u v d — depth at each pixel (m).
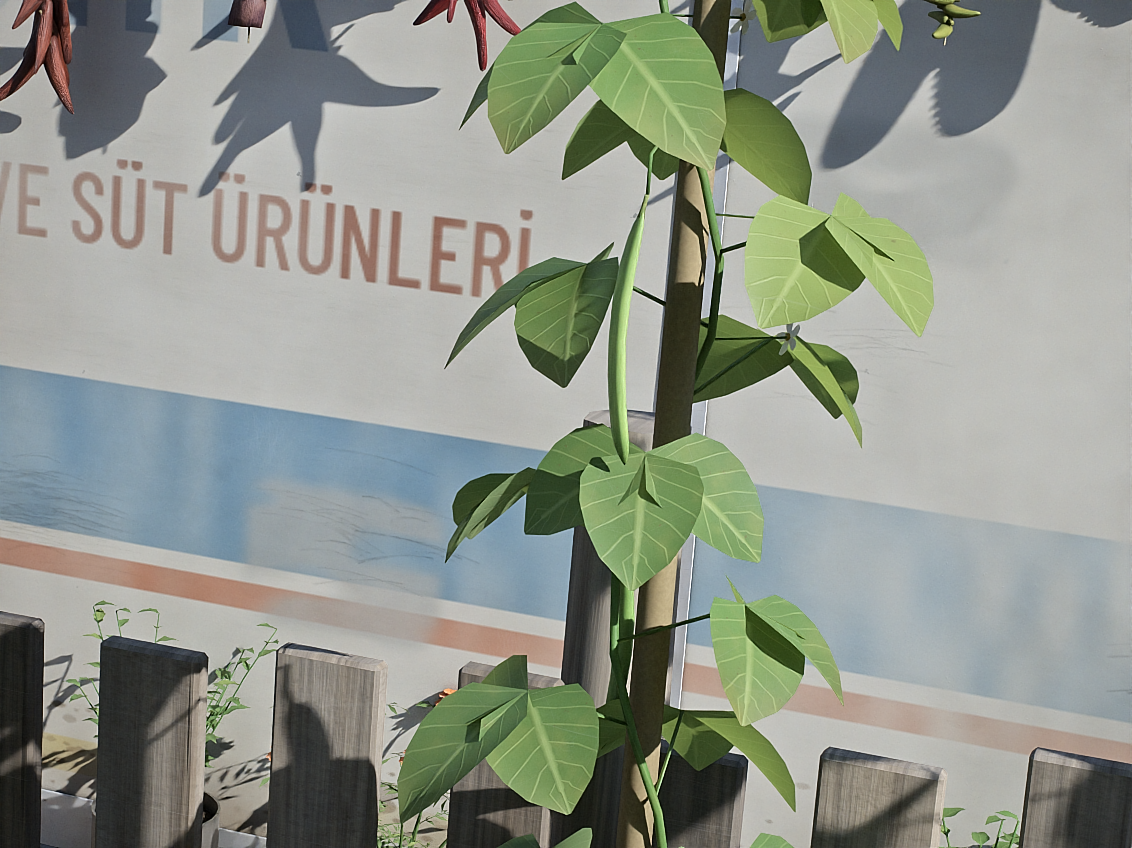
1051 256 2.771
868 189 2.827
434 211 3.018
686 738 1.432
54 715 3.360
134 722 1.612
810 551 2.940
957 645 2.902
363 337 3.086
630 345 2.965
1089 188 2.743
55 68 3.046
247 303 3.132
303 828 1.584
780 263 1.170
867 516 2.907
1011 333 2.804
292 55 3.043
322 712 1.562
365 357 3.090
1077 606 2.842
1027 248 2.779
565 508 1.229
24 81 3.054
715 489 1.235
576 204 2.952
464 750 1.234
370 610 3.159
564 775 1.221
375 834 1.581
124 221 3.169
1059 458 2.814
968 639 2.895
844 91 2.814
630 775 1.318
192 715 1.596
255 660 3.133
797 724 2.992
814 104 2.829
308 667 1.559
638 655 1.305
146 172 3.144
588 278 1.250
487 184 2.987
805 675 2.975
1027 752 2.900
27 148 3.197
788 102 2.839
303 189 3.074
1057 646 2.860
